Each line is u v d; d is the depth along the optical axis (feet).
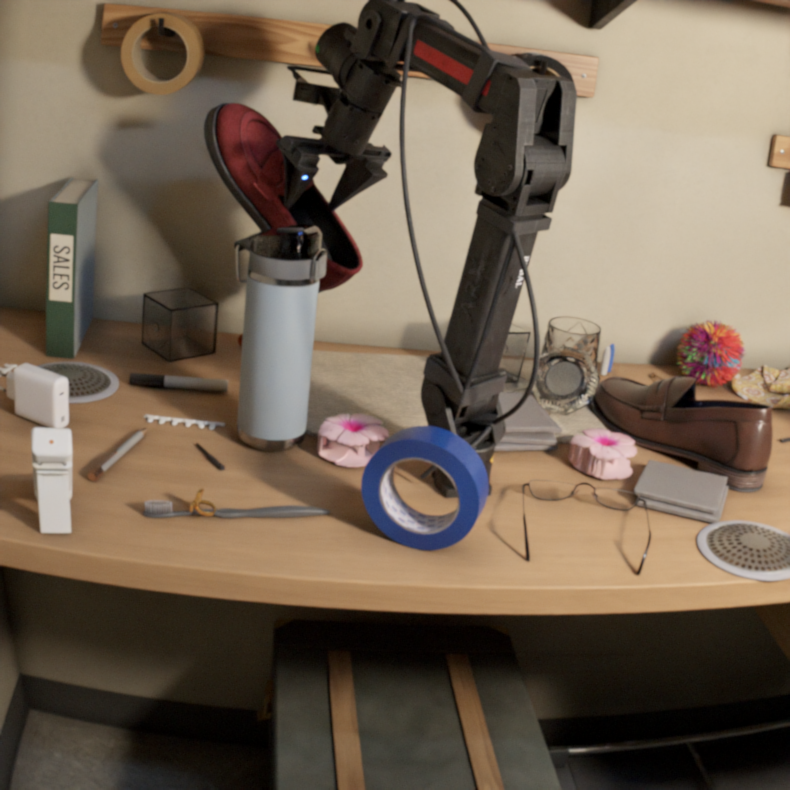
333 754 3.691
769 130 4.733
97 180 4.386
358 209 4.587
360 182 3.881
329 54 3.706
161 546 2.696
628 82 4.609
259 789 4.727
